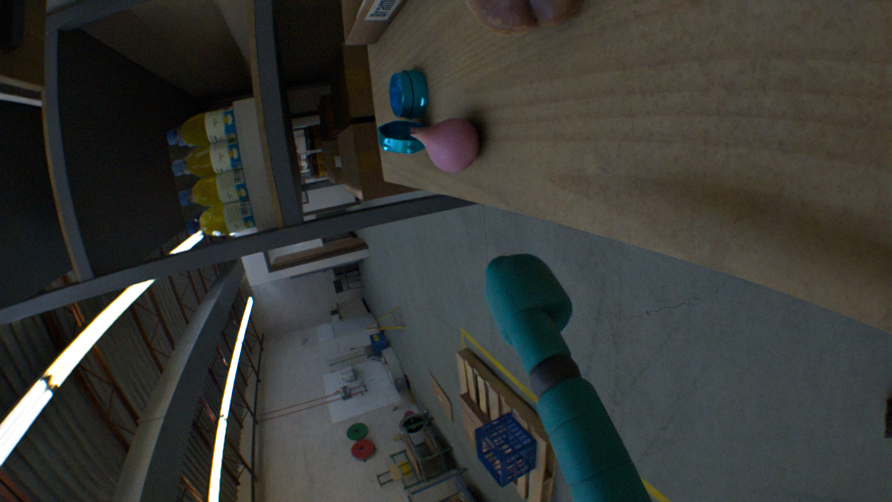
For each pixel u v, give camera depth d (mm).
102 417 1733
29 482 629
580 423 57
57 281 1620
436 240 2887
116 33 442
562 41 140
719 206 94
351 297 9752
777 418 591
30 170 447
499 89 198
